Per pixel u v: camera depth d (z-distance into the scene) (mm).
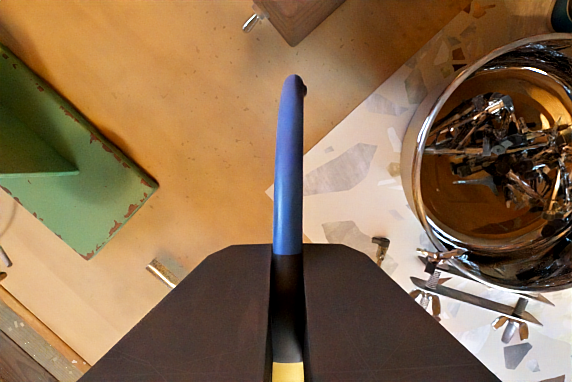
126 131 306
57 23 291
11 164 246
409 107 295
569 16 259
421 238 315
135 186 302
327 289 79
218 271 85
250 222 318
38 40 294
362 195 309
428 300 269
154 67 296
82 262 327
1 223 322
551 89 289
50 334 341
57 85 300
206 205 316
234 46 292
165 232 321
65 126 294
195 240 322
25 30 293
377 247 317
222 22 289
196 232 321
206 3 287
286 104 104
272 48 292
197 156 309
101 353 343
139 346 65
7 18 291
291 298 87
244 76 296
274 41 291
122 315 336
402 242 316
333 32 289
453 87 227
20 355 1334
